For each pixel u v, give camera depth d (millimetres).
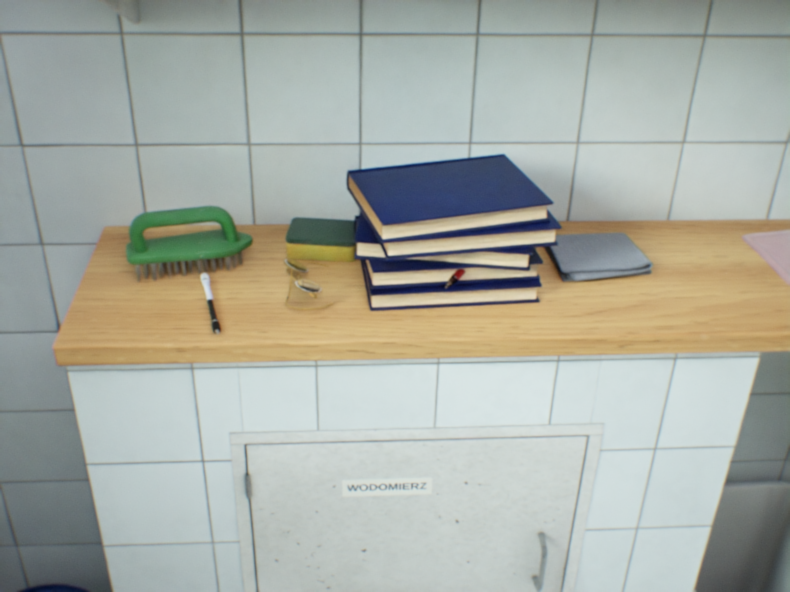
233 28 1188
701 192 1360
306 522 1268
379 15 1191
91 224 1322
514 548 1322
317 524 1271
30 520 1618
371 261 1136
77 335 1090
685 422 1222
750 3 1214
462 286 1152
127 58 1199
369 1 1181
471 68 1237
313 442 1197
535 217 1125
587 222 1363
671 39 1234
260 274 1217
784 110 1299
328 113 1257
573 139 1301
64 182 1285
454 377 1157
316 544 1292
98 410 1148
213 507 1248
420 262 1135
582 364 1159
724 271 1251
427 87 1247
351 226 1268
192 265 1232
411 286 1140
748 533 1704
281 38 1199
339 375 1144
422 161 1304
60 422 1508
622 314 1155
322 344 1093
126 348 1078
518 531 1304
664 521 1320
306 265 1239
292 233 1247
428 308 1156
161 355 1086
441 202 1100
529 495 1268
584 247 1273
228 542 1285
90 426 1161
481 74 1242
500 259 1136
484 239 1114
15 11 1158
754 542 1717
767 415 1601
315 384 1149
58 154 1263
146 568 1302
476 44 1222
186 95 1231
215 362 1097
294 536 1281
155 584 1320
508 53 1229
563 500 1278
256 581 1334
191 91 1228
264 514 1255
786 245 1315
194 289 1182
